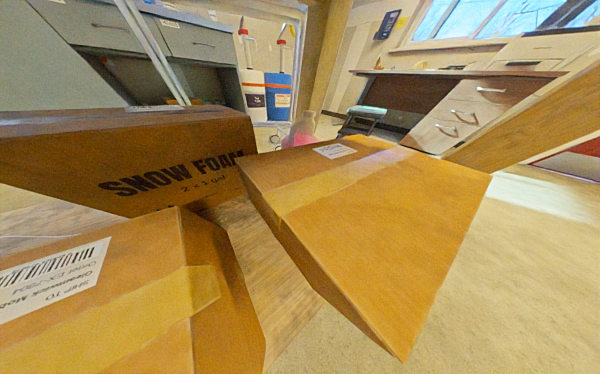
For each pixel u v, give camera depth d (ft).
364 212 0.458
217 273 0.539
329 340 1.032
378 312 0.260
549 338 1.121
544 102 0.624
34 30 1.854
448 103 3.357
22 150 0.411
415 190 0.578
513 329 1.150
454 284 1.393
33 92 2.185
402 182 0.620
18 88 2.094
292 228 0.390
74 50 2.113
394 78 4.911
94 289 0.336
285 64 5.507
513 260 1.642
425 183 0.626
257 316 0.692
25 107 2.245
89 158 0.513
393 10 4.321
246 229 1.083
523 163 4.081
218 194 1.156
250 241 1.006
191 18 2.455
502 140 0.764
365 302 0.270
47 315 0.296
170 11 2.288
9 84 2.035
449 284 1.390
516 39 2.638
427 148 4.141
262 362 0.481
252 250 0.955
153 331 0.286
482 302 1.287
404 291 0.289
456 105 3.281
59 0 1.800
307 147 0.888
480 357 1.014
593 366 1.016
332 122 6.946
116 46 2.276
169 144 0.646
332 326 1.093
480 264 1.577
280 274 0.848
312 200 0.484
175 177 0.790
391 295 0.282
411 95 4.818
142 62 3.549
